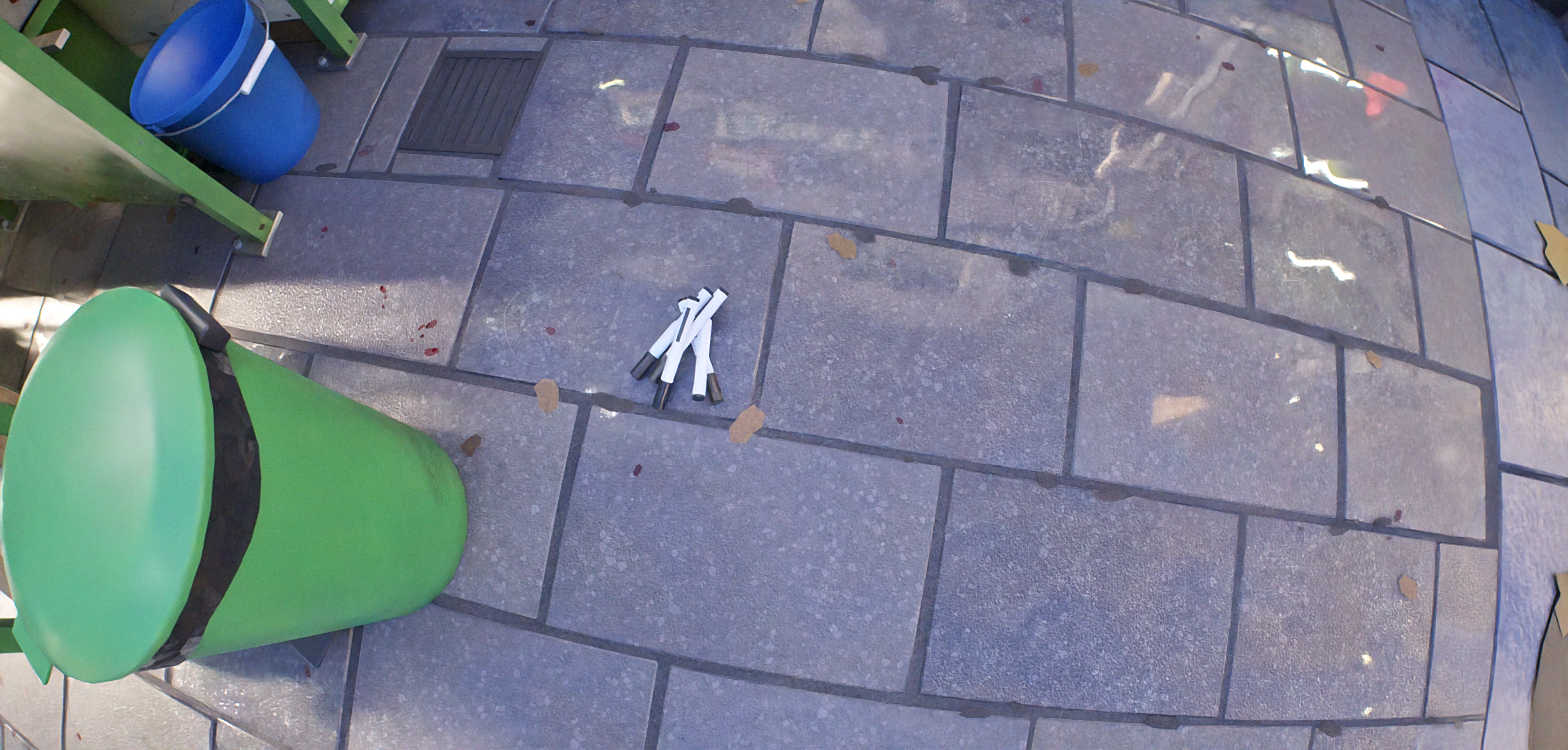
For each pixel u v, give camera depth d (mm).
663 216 870
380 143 900
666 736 728
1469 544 783
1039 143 906
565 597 761
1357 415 825
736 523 784
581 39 944
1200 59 958
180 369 348
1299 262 876
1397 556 778
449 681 734
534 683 737
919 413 817
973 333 841
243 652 726
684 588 767
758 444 805
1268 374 835
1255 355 841
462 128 908
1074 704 739
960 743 730
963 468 805
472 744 717
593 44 939
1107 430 815
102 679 302
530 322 835
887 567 775
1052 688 744
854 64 934
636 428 807
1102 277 864
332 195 881
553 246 859
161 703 699
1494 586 764
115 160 637
